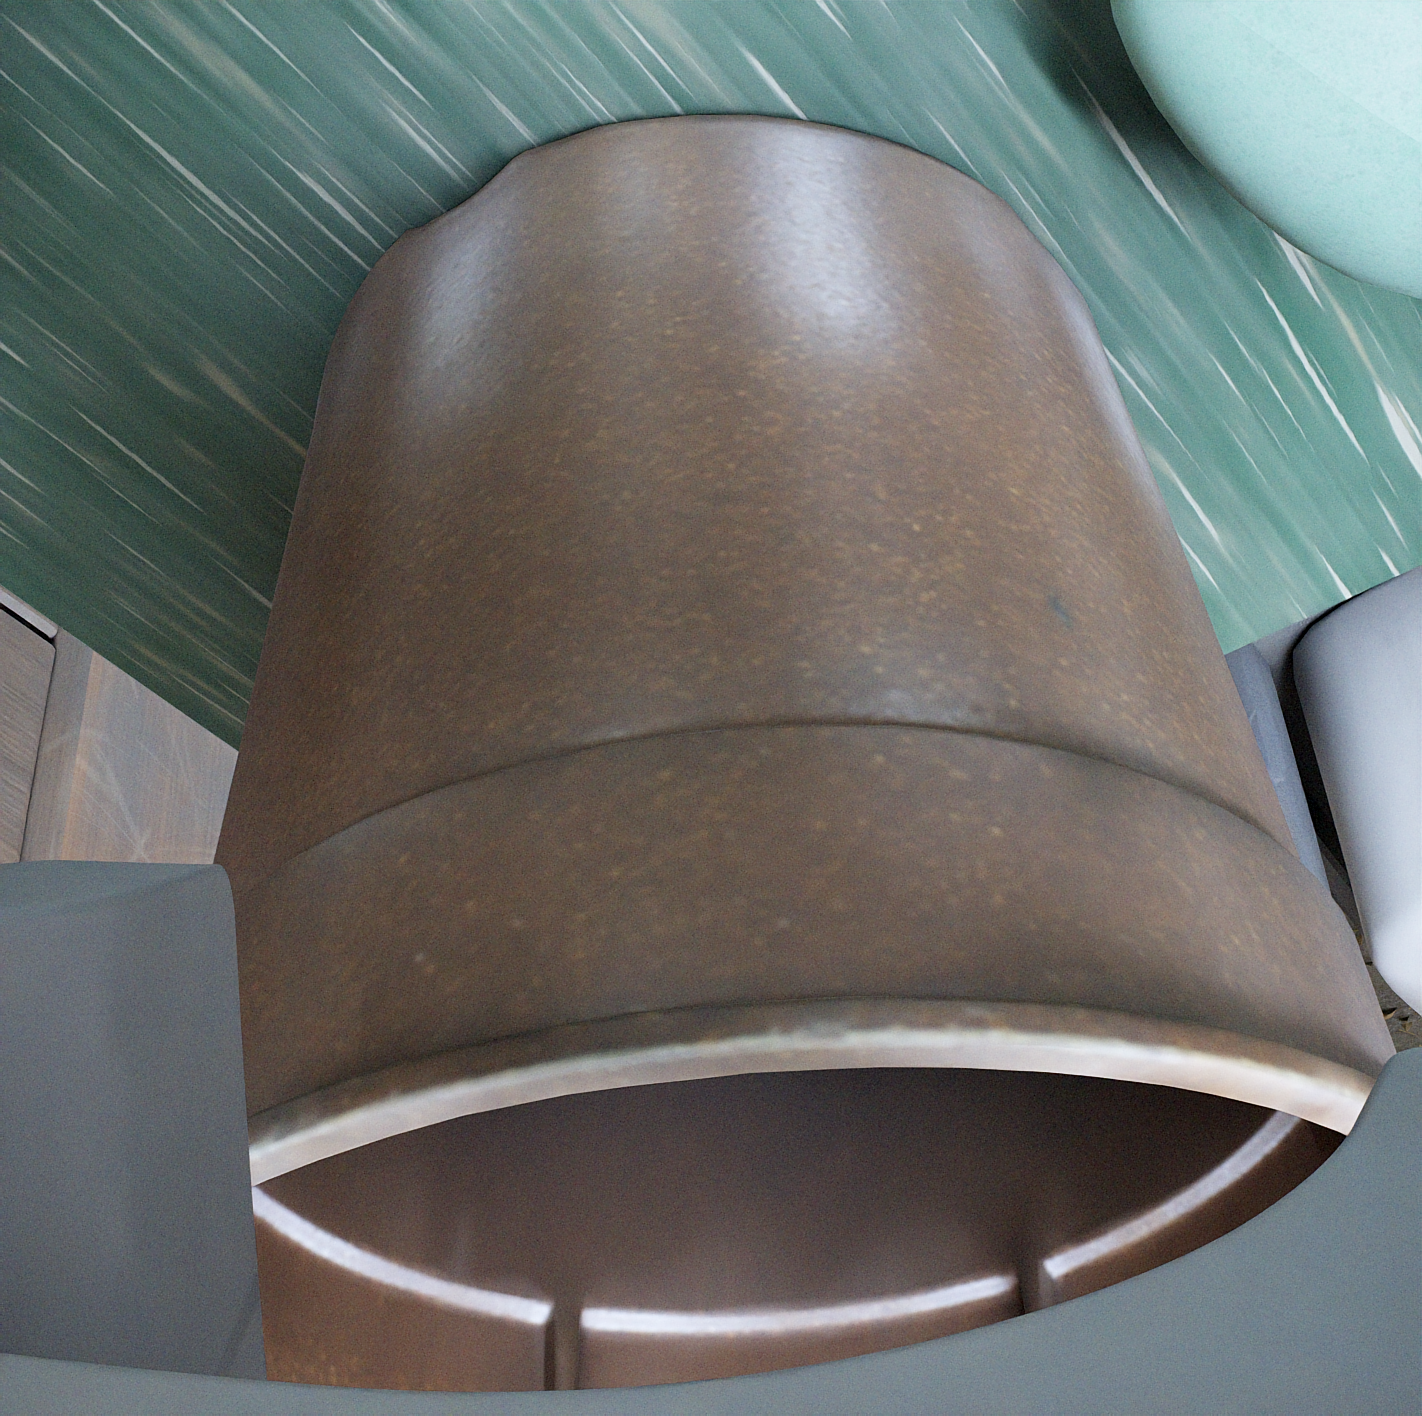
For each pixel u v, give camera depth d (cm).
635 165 27.6
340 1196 29.0
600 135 28.3
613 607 21.8
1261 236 30.6
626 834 19.3
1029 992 18.0
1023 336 26.7
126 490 33.7
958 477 23.6
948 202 28.3
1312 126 22.8
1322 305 31.7
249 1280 13.4
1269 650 94.2
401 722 22.1
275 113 28.2
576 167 27.9
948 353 25.4
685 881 18.8
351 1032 18.9
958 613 21.9
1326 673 90.6
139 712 77.3
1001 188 29.8
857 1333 31.1
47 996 10.0
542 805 19.8
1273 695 87.1
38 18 26.7
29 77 27.4
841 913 18.4
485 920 19.1
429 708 21.9
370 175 29.2
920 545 22.5
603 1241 31.5
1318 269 31.1
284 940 20.5
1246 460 34.3
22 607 77.3
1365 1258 5.7
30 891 10.6
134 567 35.1
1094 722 21.5
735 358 24.5
